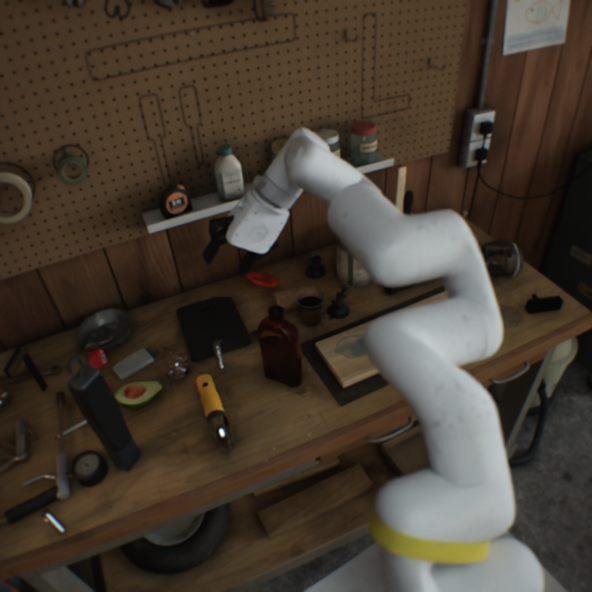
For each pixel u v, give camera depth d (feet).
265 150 3.920
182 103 3.418
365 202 2.020
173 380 3.716
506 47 4.336
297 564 4.855
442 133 4.560
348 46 3.660
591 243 5.879
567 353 5.801
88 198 3.544
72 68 2.973
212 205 3.795
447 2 3.747
